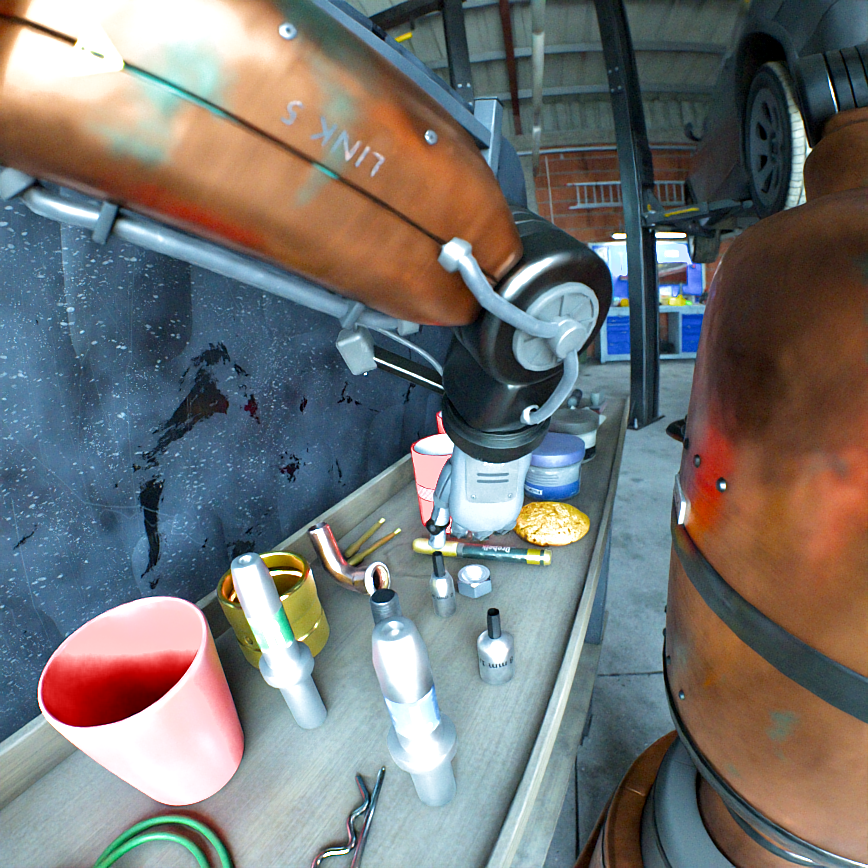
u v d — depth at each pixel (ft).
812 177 0.809
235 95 0.215
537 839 1.502
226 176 0.254
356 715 0.784
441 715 0.583
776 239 0.468
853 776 0.340
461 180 0.351
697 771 1.140
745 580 0.524
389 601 0.849
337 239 0.338
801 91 0.754
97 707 0.574
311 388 1.527
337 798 0.596
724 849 0.830
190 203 0.260
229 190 0.264
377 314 0.482
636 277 9.790
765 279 0.480
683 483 0.774
